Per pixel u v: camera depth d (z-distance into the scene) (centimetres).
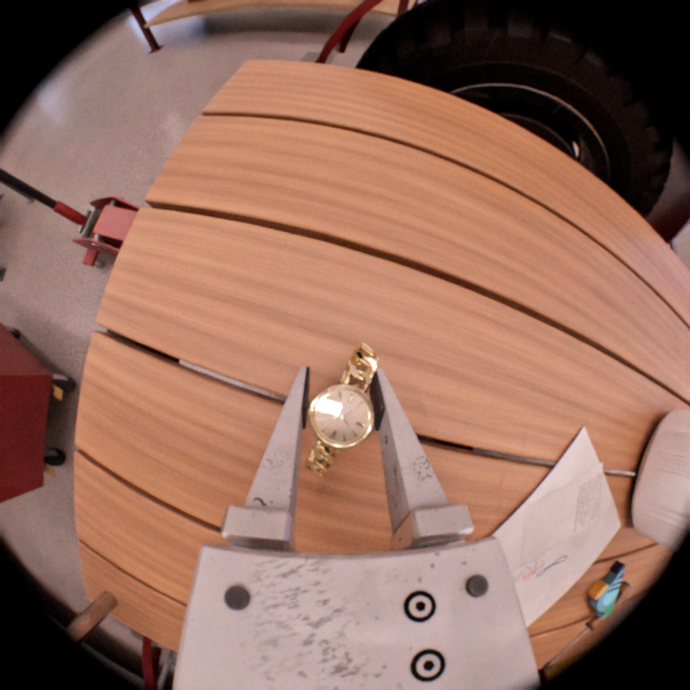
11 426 39.4
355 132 21.0
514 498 18.0
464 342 19.0
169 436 17.8
